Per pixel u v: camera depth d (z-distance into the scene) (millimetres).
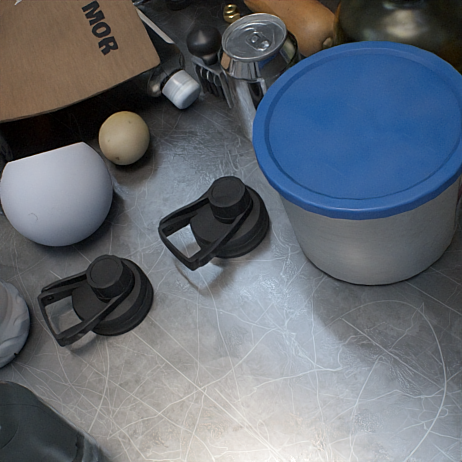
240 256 599
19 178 595
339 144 486
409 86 499
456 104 481
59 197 592
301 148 492
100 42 669
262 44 572
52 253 649
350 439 494
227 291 583
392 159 469
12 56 685
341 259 527
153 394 549
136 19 669
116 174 683
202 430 524
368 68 518
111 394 557
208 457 511
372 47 524
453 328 520
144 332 581
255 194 603
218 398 534
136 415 543
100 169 621
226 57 575
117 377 564
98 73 664
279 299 568
